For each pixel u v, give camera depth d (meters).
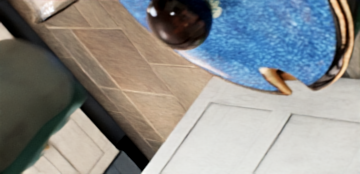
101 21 2.828
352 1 0.189
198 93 2.811
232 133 2.221
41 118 0.077
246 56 0.225
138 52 2.848
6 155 0.070
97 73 3.324
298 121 2.080
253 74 0.233
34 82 0.079
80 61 3.334
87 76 3.440
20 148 0.072
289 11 0.192
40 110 0.078
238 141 2.174
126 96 3.334
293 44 0.204
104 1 2.667
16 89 0.077
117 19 2.724
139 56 2.874
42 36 3.378
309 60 0.207
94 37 3.001
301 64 0.211
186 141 2.333
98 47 3.063
